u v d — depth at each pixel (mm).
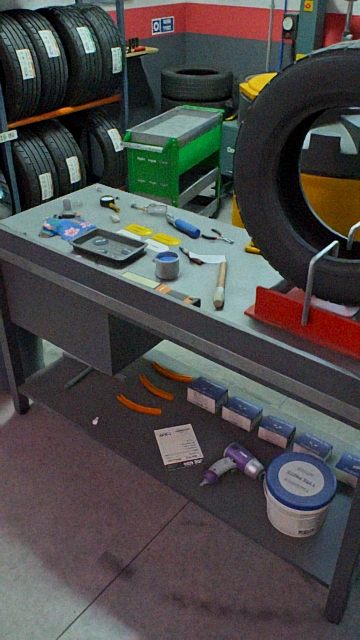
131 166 3679
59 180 3868
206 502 1959
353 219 2331
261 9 4768
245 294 1729
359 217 2324
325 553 1798
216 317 1477
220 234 2061
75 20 3652
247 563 1956
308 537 1846
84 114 4182
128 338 2010
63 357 2671
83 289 1779
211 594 1863
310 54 1289
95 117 4177
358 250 1595
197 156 3775
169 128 3812
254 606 1830
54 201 2336
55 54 3498
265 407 2358
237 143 1502
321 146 2211
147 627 1773
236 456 2054
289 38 4468
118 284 1659
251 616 1803
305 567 1757
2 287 2209
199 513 2126
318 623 1785
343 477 2020
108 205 2281
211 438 2210
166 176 3603
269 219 1536
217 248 1986
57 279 1845
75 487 2224
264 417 2309
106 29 3794
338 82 1260
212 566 1946
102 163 5041
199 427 2260
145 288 1599
